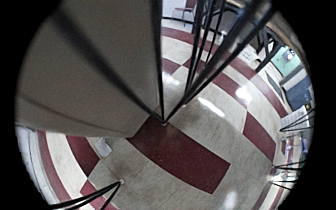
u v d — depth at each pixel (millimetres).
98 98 164
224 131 596
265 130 569
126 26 107
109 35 96
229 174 450
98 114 188
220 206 323
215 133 592
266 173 355
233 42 69
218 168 483
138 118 473
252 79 875
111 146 546
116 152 531
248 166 449
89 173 430
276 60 1255
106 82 161
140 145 561
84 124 151
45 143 417
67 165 406
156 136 588
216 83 783
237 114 652
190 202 380
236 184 398
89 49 53
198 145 562
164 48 1008
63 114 90
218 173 466
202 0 77
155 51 162
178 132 600
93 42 81
